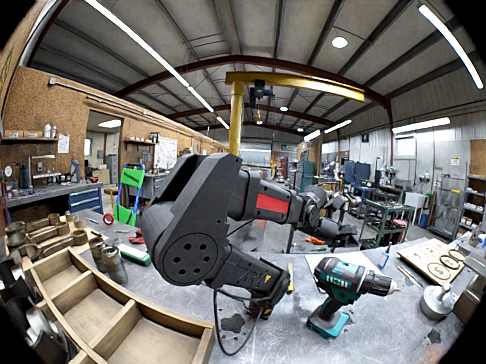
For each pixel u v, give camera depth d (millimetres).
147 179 2663
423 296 116
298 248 2092
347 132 7174
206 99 8198
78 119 1391
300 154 7692
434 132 1716
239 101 2813
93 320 119
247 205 158
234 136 2883
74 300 126
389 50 1659
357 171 5287
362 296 262
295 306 287
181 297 301
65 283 155
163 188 146
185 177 178
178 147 5037
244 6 2052
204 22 2581
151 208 137
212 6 2058
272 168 12826
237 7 2116
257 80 2736
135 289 280
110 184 5340
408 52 1256
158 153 3859
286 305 295
